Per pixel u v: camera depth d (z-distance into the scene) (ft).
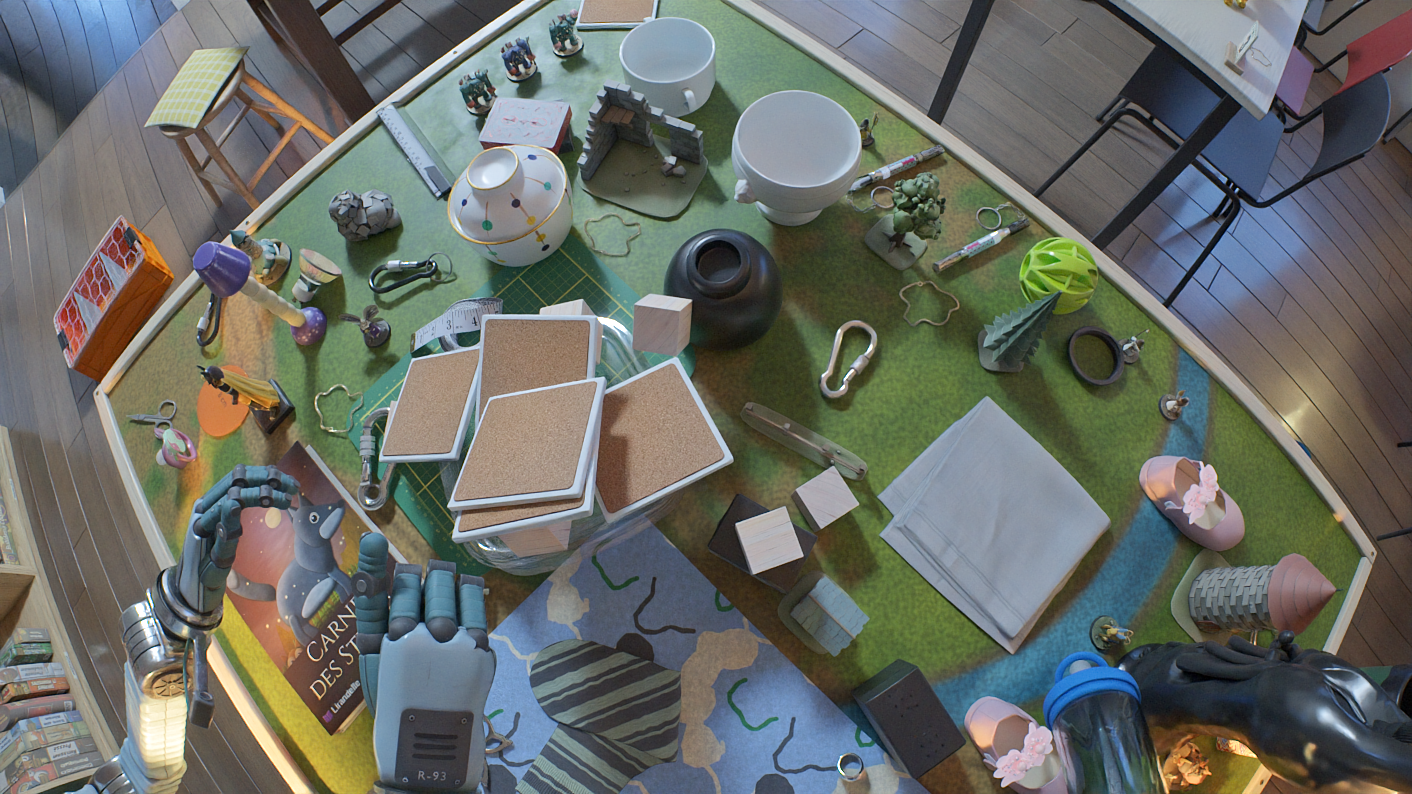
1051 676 1.576
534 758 1.533
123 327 5.128
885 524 1.725
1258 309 5.102
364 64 6.250
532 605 1.664
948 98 5.114
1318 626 1.547
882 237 1.998
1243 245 5.325
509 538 1.290
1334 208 5.515
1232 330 5.035
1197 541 1.655
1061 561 1.631
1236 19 3.168
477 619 0.930
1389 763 0.636
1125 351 1.853
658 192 2.066
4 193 6.292
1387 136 5.823
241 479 1.262
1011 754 1.383
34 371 5.204
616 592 1.672
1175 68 4.195
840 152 1.924
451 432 1.503
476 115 2.218
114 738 3.941
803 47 2.257
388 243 2.050
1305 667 0.913
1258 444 1.759
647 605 1.660
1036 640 1.609
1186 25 3.098
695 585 1.675
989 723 1.440
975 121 5.770
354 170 2.160
